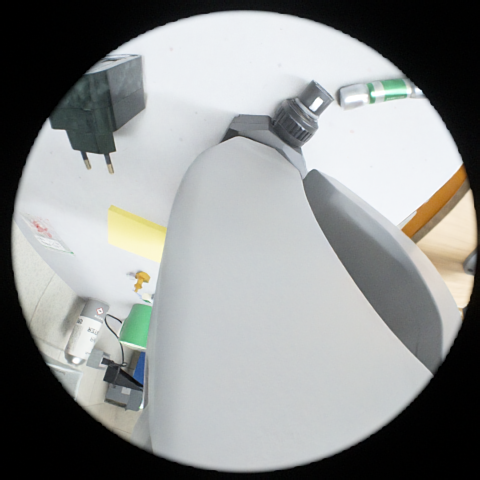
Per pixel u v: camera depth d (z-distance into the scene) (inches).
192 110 5.00
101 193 7.79
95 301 20.17
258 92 4.50
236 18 3.29
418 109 4.08
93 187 7.56
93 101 3.21
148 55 3.97
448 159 4.84
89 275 15.29
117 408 43.32
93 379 28.56
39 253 13.65
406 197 6.18
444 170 5.14
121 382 33.41
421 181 5.62
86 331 18.39
